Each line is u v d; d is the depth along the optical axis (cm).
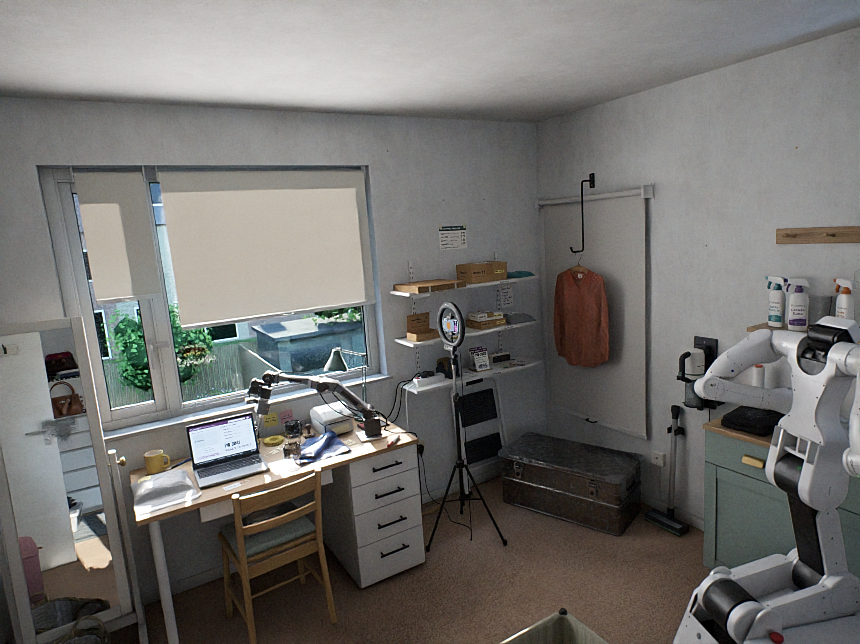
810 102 238.9
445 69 237.7
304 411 318.2
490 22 186.1
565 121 359.3
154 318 281.6
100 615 244.7
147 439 276.9
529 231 390.6
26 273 244.3
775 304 253.3
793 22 209.3
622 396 347.8
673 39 219.0
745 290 274.7
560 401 397.9
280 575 300.8
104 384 274.7
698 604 208.7
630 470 320.3
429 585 283.5
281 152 295.5
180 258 277.9
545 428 420.0
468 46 209.3
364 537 277.6
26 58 190.6
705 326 296.0
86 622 242.1
